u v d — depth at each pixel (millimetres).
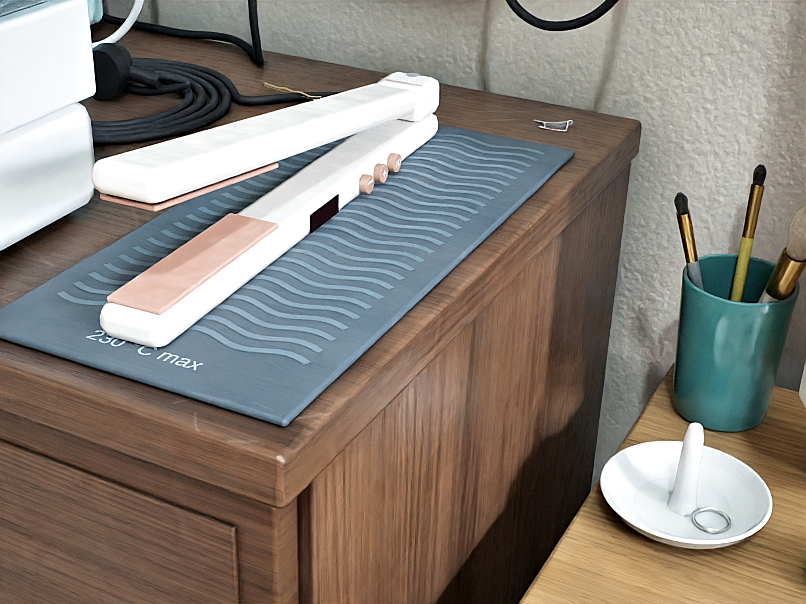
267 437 447
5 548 550
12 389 489
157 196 462
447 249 582
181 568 498
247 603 492
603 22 775
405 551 581
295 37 885
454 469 616
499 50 815
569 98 806
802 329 798
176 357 486
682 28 753
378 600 565
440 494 606
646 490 685
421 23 834
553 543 837
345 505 504
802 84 734
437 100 701
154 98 774
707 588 622
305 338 503
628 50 775
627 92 786
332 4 860
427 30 834
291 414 454
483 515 678
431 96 691
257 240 546
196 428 452
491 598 732
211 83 794
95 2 882
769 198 772
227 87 785
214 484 458
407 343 514
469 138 715
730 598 616
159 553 501
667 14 754
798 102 739
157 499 489
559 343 732
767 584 626
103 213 617
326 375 478
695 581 626
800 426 756
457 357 581
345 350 496
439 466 595
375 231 597
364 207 623
